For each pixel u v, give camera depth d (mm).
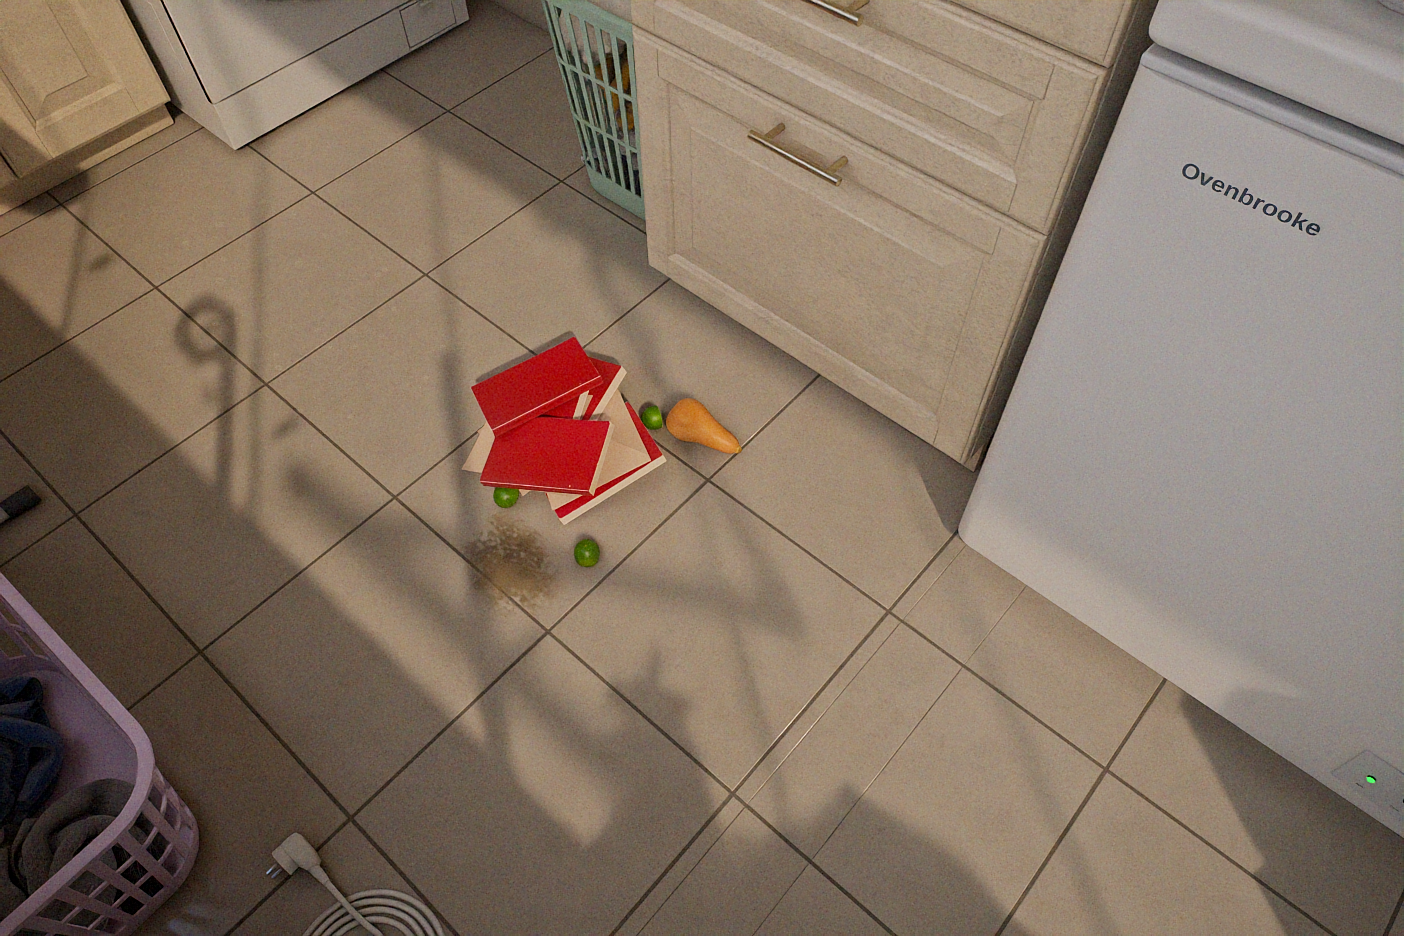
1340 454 896
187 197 1882
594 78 1622
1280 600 1057
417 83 2084
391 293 1734
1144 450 1054
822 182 1249
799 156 1183
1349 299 801
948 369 1314
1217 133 788
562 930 1148
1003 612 1376
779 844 1201
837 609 1380
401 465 1524
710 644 1351
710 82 1264
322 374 1630
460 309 1711
